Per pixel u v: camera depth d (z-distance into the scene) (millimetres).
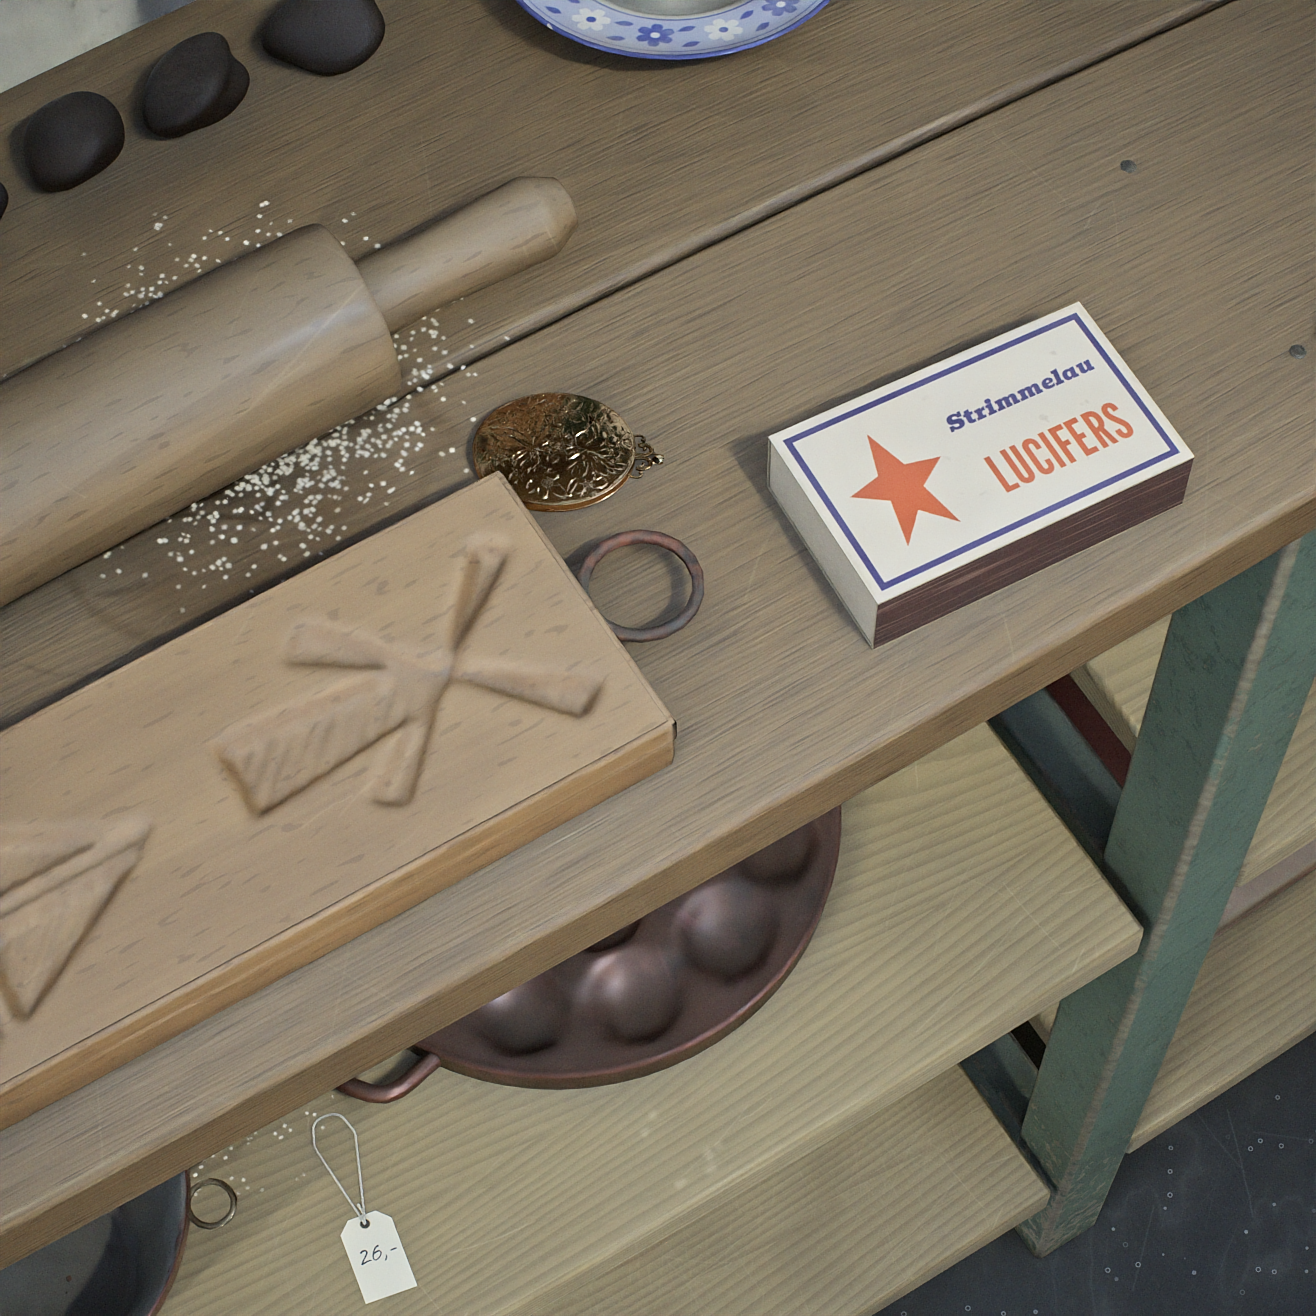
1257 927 1492
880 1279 1394
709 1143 1078
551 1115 1084
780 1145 1077
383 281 805
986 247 861
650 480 817
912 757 793
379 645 762
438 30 913
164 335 774
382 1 921
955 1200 1415
